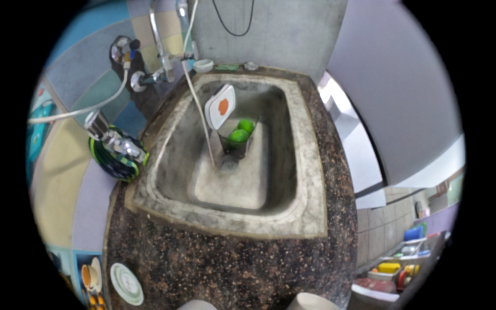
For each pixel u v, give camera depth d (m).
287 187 0.269
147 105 0.278
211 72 0.455
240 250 0.166
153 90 0.285
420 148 0.127
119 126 0.197
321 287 0.118
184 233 0.174
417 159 0.139
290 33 0.331
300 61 0.432
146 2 0.088
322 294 0.109
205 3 0.234
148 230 0.167
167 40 0.252
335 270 0.133
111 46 0.093
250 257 0.160
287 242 0.172
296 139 0.277
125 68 0.145
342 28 0.402
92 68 0.077
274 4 0.233
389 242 0.639
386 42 0.149
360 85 0.418
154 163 0.236
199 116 0.421
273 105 0.472
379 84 0.287
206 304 0.102
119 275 0.091
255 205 0.381
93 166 0.132
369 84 0.351
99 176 0.148
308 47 0.365
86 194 0.108
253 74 0.442
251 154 0.475
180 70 0.389
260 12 0.272
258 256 0.161
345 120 0.918
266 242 0.173
